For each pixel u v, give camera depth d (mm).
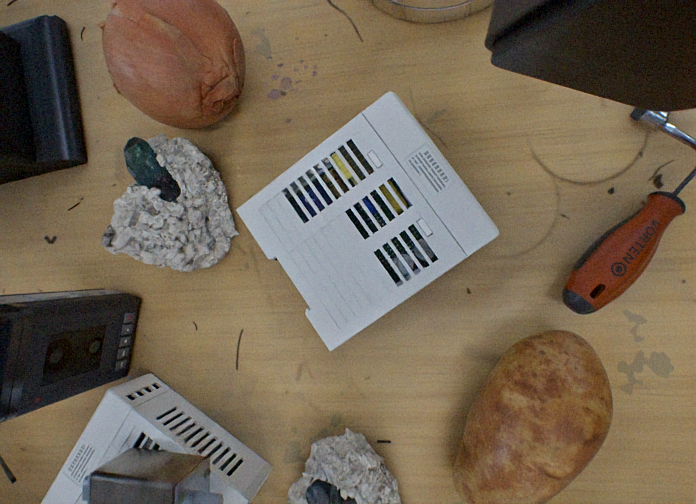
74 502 223
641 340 207
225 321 247
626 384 208
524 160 218
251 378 244
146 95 193
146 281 257
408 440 227
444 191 190
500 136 220
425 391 226
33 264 272
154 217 210
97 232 264
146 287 257
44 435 269
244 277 245
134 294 258
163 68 184
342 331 197
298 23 241
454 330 223
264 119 244
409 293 192
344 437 215
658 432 205
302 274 201
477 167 222
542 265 216
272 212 205
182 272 252
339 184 210
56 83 253
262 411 242
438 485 224
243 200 246
